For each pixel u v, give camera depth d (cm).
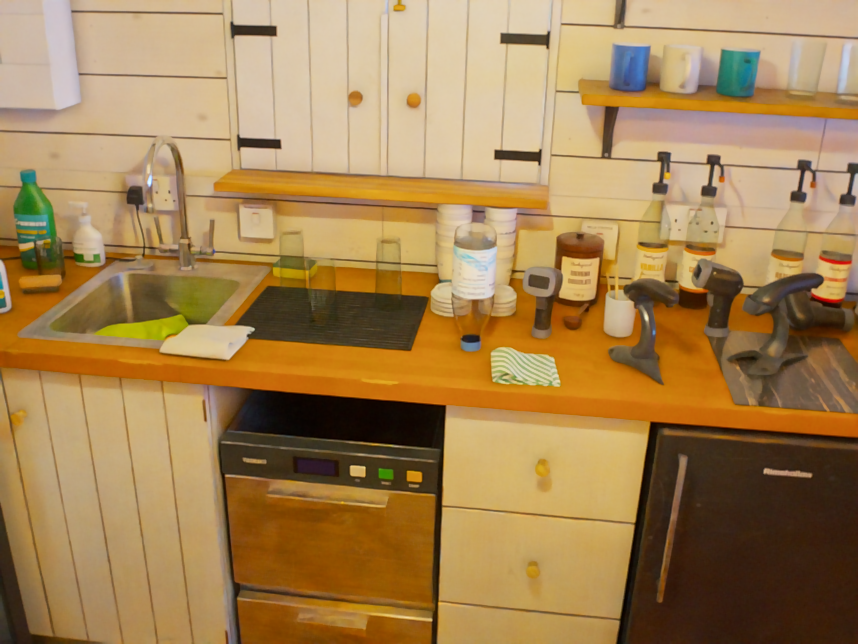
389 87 207.2
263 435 187.9
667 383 170.3
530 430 171.5
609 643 190.0
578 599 186.3
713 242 209.0
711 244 213.1
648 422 167.4
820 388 169.0
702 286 184.9
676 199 209.9
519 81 202.7
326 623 199.7
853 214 205.6
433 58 203.2
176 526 192.9
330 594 203.8
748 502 166.9
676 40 195.7
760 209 208.1
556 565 183.5
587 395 165.1
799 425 160.8
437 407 201.0
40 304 200.4
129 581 201.4
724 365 177.7
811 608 174.8
